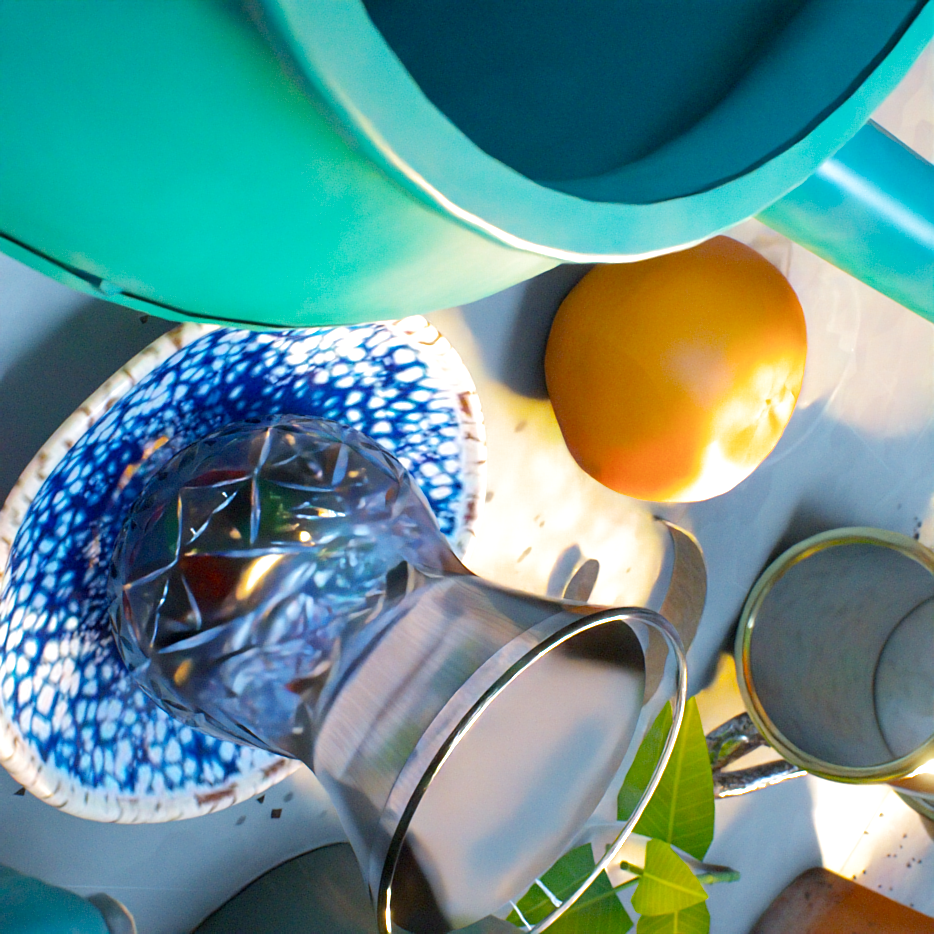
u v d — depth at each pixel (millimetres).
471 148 76
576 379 270
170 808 238
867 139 191
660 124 136
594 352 265
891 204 193
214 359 214
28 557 203
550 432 311
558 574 342
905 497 491
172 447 223
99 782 227
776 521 422
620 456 271
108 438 207
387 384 243
